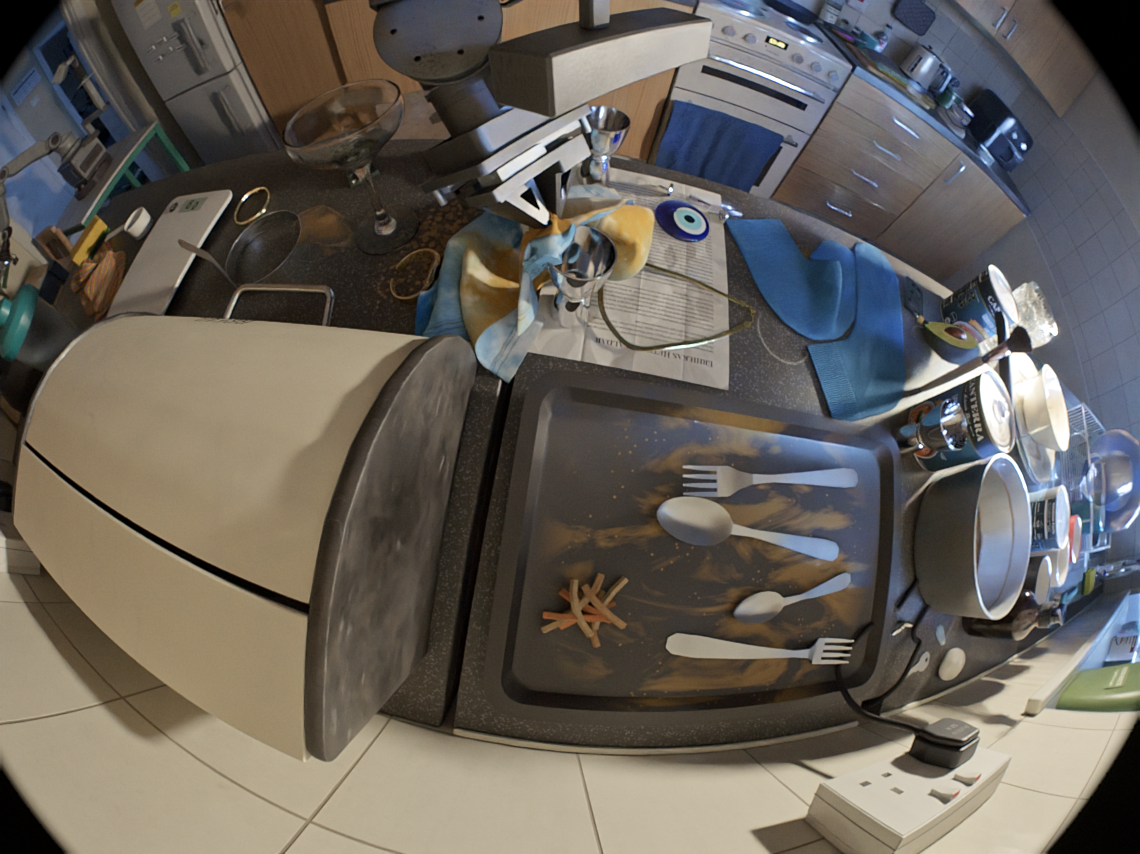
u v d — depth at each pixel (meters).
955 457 0.284
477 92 0.174
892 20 0.625
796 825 0.132
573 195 0.368
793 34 0.699
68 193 1.073
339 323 0.336
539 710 0.249
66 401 0.133
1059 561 0.237
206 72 0.784
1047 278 0.702
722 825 0.150
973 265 1.186
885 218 1.255
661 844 0.137
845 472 0.319
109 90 0.524
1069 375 0.634
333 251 0.357
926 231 1.196
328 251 0.356
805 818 0.135
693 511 0.306
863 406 0.346
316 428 0.151
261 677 0.107
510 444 0.318
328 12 0.733
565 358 0.339
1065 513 0.221
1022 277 0.862
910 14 0.522
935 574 0.273
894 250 1.401
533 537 0.297
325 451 0.146
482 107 0.181
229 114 1.064
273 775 0.129
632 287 0.360
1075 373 0.598
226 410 0.150
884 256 0.410
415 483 0.207
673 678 0.274
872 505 0.318
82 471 0.119
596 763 0.239
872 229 1.349
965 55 0.516
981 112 0.654
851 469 0.322
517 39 0.100
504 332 0.334
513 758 0.233
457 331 0.323
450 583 0.288
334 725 0.112
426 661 0.271
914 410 0.344
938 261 1.315
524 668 0.271
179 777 0.081
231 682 0.104
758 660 0.279
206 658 0.105
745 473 0.308
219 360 0.172
